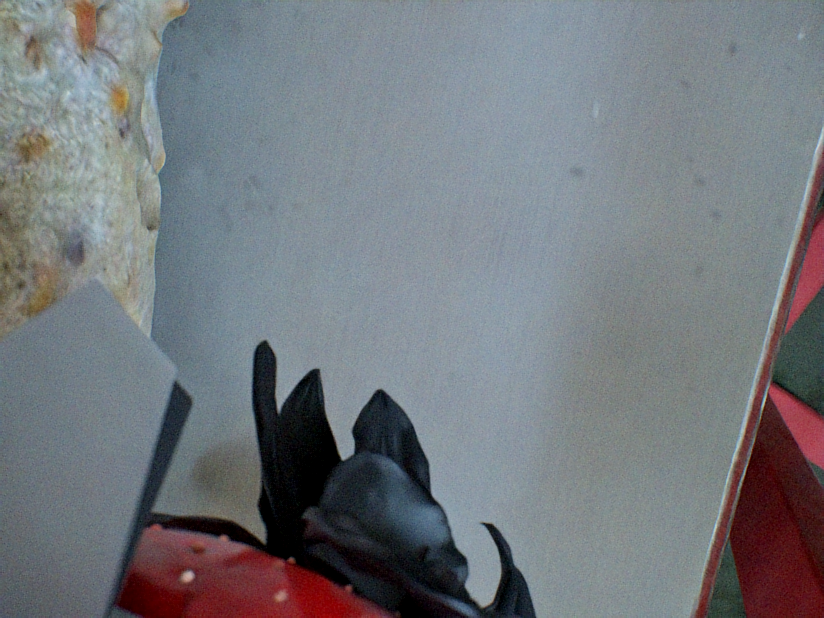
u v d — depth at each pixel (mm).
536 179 186
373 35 190
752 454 481
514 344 190
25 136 148
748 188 179
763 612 338
